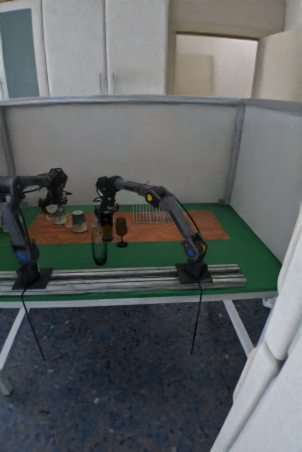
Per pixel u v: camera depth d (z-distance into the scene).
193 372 1.594
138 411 1.375
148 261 1.238
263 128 1.350
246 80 3.435
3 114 1.482
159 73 1.859
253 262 1.239
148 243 1.385
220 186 1.846
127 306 2.102
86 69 1.817
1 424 1.257
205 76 3.282
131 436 1.254
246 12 1.922
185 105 1.557
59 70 1.807
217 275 1.085
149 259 1.253
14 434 1.219
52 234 1.459
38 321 1.940
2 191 0.826
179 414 1.361
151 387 1.505
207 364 1.644
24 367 1.589
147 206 1.837
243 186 1.642
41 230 1.500
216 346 1.768
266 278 1.131
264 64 2.002
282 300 0.309
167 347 1.762
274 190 1.278
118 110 1.545
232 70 3.365
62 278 1.090
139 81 1.881
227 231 1.516
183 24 1.952
